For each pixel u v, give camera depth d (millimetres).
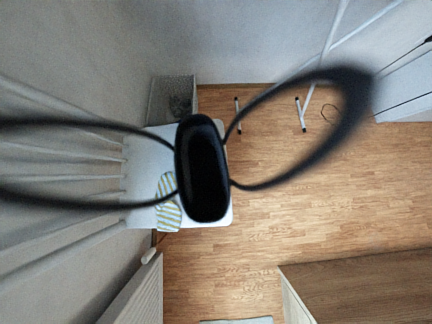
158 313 519
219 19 506
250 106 100
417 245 723
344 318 412
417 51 642
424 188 798
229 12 482
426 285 490
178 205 360
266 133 884
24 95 178
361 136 880
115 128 98
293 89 56
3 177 155
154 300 503
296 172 60
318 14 487
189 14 482
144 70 705
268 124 898
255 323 645
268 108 925
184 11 471
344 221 759
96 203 73
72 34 314
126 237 501
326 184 809
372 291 495
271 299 675
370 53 662
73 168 316
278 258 721
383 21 504
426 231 739
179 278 701
